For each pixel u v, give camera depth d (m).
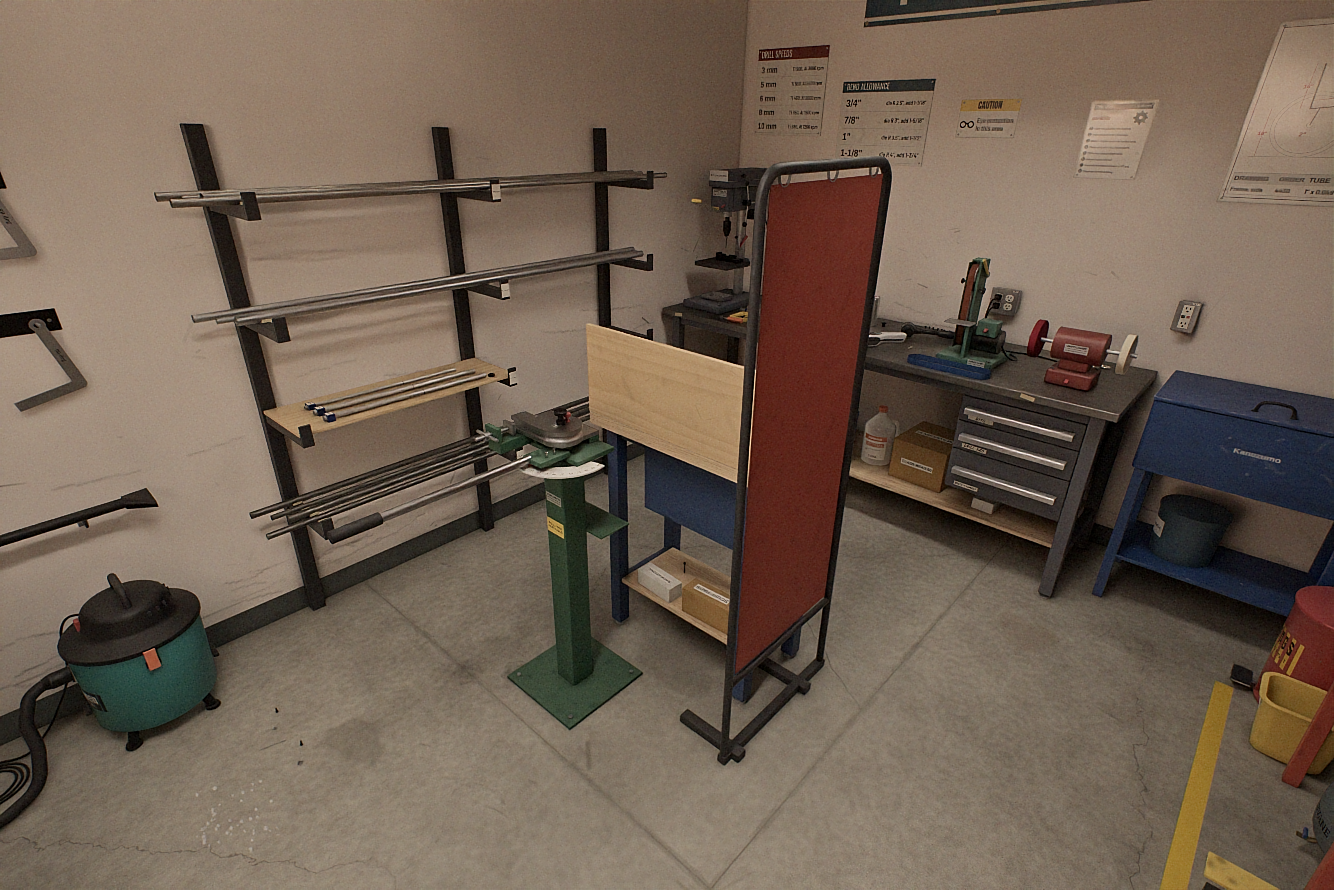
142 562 2.306
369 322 2.621
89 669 2.026
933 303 3.435
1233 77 2.489
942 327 3.441
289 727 2.239
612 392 2.214
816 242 1.636
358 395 2.517
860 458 3.545
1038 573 3.047
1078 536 3.002
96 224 1.971
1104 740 2.235
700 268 3.960
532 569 3.023
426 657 2.527
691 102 3.519
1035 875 1.835
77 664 2.011
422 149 2.576
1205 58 2.522
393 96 2.447
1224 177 2.582
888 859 1.864
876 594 2.893
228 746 2.173
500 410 3.201
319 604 2.765
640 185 3.021
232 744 2.180
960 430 2.916
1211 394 2.554
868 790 2.050
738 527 1.759
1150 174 2.719
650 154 3.417
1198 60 2.535
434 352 2.860
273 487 2.542
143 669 2.074
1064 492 2.713
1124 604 2.863
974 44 2.982
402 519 2.987
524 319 3.147
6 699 2.155
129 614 2.060
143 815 1.966
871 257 1.883
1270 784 2.107
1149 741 2.236
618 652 2.559
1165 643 2.654
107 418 2.120
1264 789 2.090
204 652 2.256
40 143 1.846
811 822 1.955
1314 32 2.332
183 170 2.076
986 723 2.285
